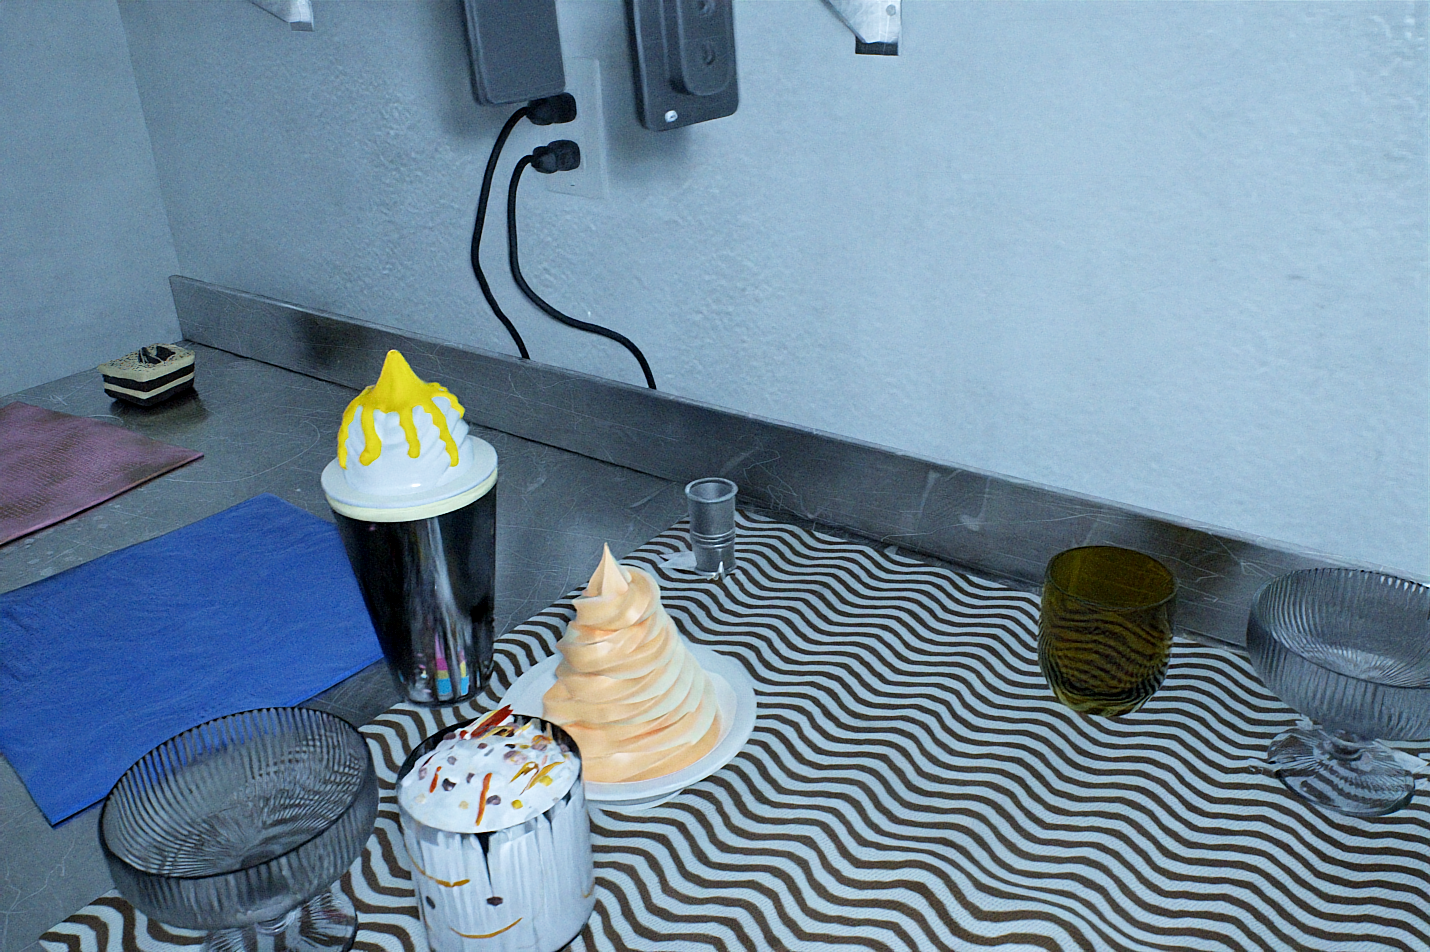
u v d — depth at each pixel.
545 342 1.160
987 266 0.858
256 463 1.131
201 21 1.295
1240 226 0.747
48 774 0.720
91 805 0.698
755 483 1.004
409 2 1.101
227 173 1.371
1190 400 0.806
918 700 0.759
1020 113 0.803
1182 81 0.736
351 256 1.291
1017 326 0.861
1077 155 0.791
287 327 1.331
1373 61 0.674
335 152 1.243
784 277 0.966
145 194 1.452
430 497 0.687
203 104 1.349
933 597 0.870
